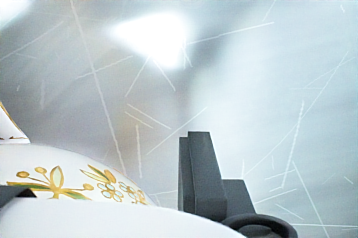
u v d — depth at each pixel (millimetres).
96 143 148
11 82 135
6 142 128
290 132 149
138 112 143
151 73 136
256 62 135
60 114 142
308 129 149
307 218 170
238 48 133
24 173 102
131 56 133
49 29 127
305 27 130
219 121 146
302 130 149
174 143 149
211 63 135
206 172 89
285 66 136
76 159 117
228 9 126
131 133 147
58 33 128
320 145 152
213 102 142
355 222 172
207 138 109
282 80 139
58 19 126
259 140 150
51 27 127
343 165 157
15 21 126
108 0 124
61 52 131
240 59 135
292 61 136
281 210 167
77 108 141
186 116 144
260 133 149
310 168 157
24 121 143
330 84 140
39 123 143
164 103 141
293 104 144
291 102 143
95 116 143
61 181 103
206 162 94
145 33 129
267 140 150
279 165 156
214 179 86
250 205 94
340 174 159
